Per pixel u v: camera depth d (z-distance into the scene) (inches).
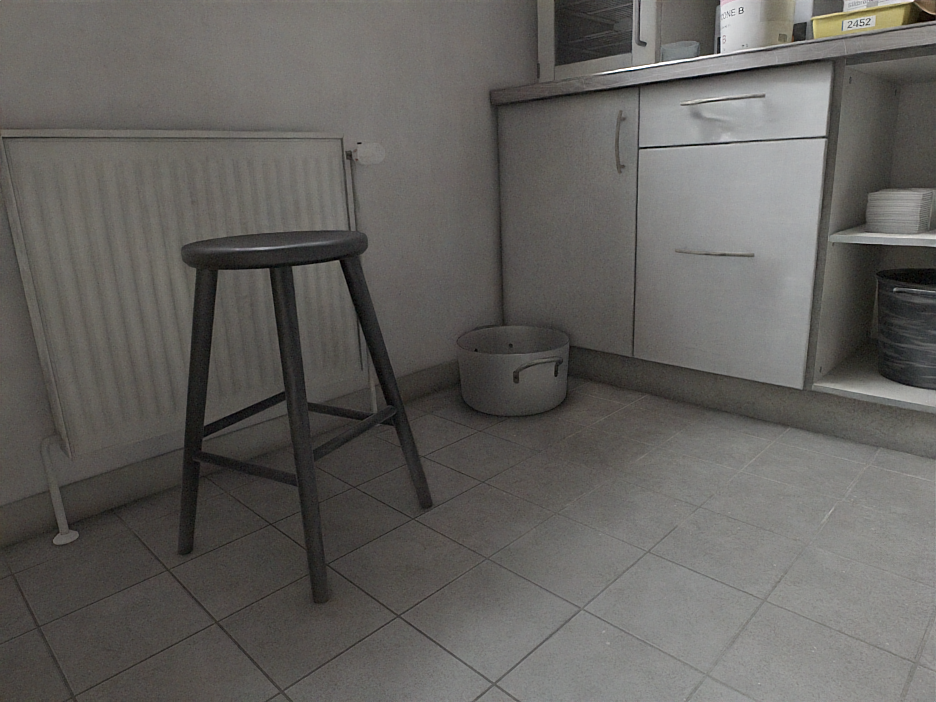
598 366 77.58
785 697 30.76
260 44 55.31
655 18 67.11
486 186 78.32
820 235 55.48
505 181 78.69
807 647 33.90
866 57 50.20
